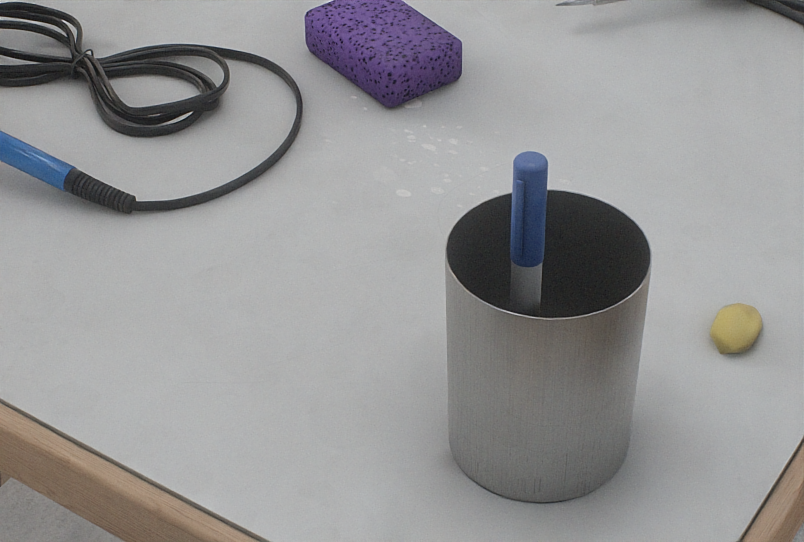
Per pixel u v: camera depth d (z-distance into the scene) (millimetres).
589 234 652
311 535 638
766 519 640
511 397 614
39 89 897
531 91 885
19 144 814
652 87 887
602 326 592
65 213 805
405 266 768
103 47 930
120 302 751
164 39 935
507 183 819
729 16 948
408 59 861
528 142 847
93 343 729
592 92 883
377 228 791
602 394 617
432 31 883
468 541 635
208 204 809
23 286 761
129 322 740
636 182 818
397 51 866
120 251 781
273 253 778
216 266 771
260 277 764
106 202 800
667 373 708
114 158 842
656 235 784
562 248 662
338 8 903
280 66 909
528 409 615
